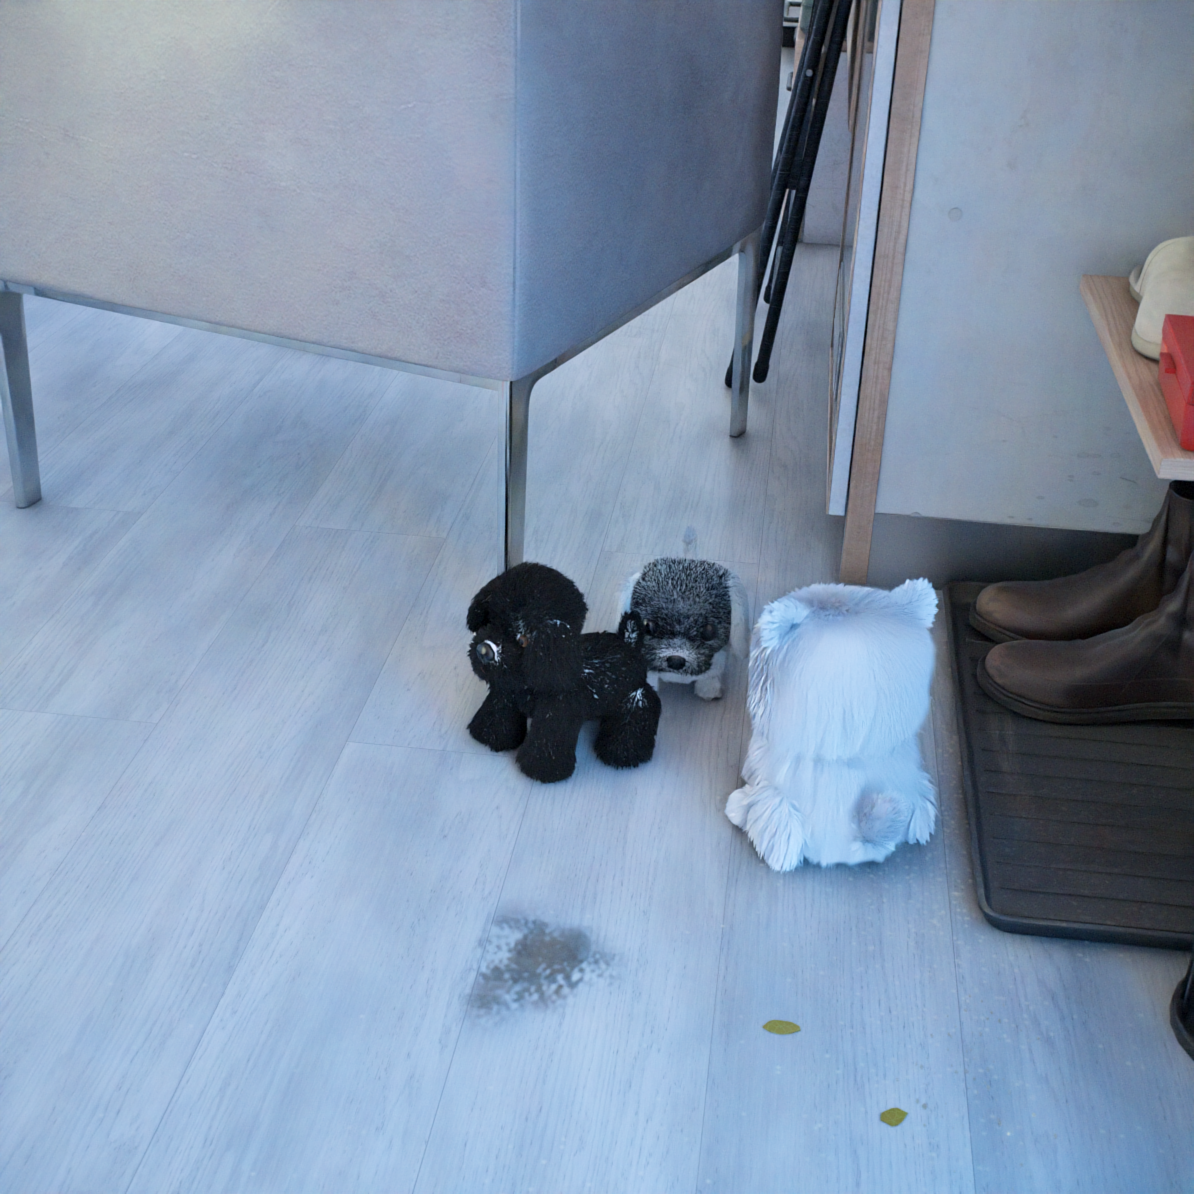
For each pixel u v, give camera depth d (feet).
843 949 4.402
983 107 5.447
